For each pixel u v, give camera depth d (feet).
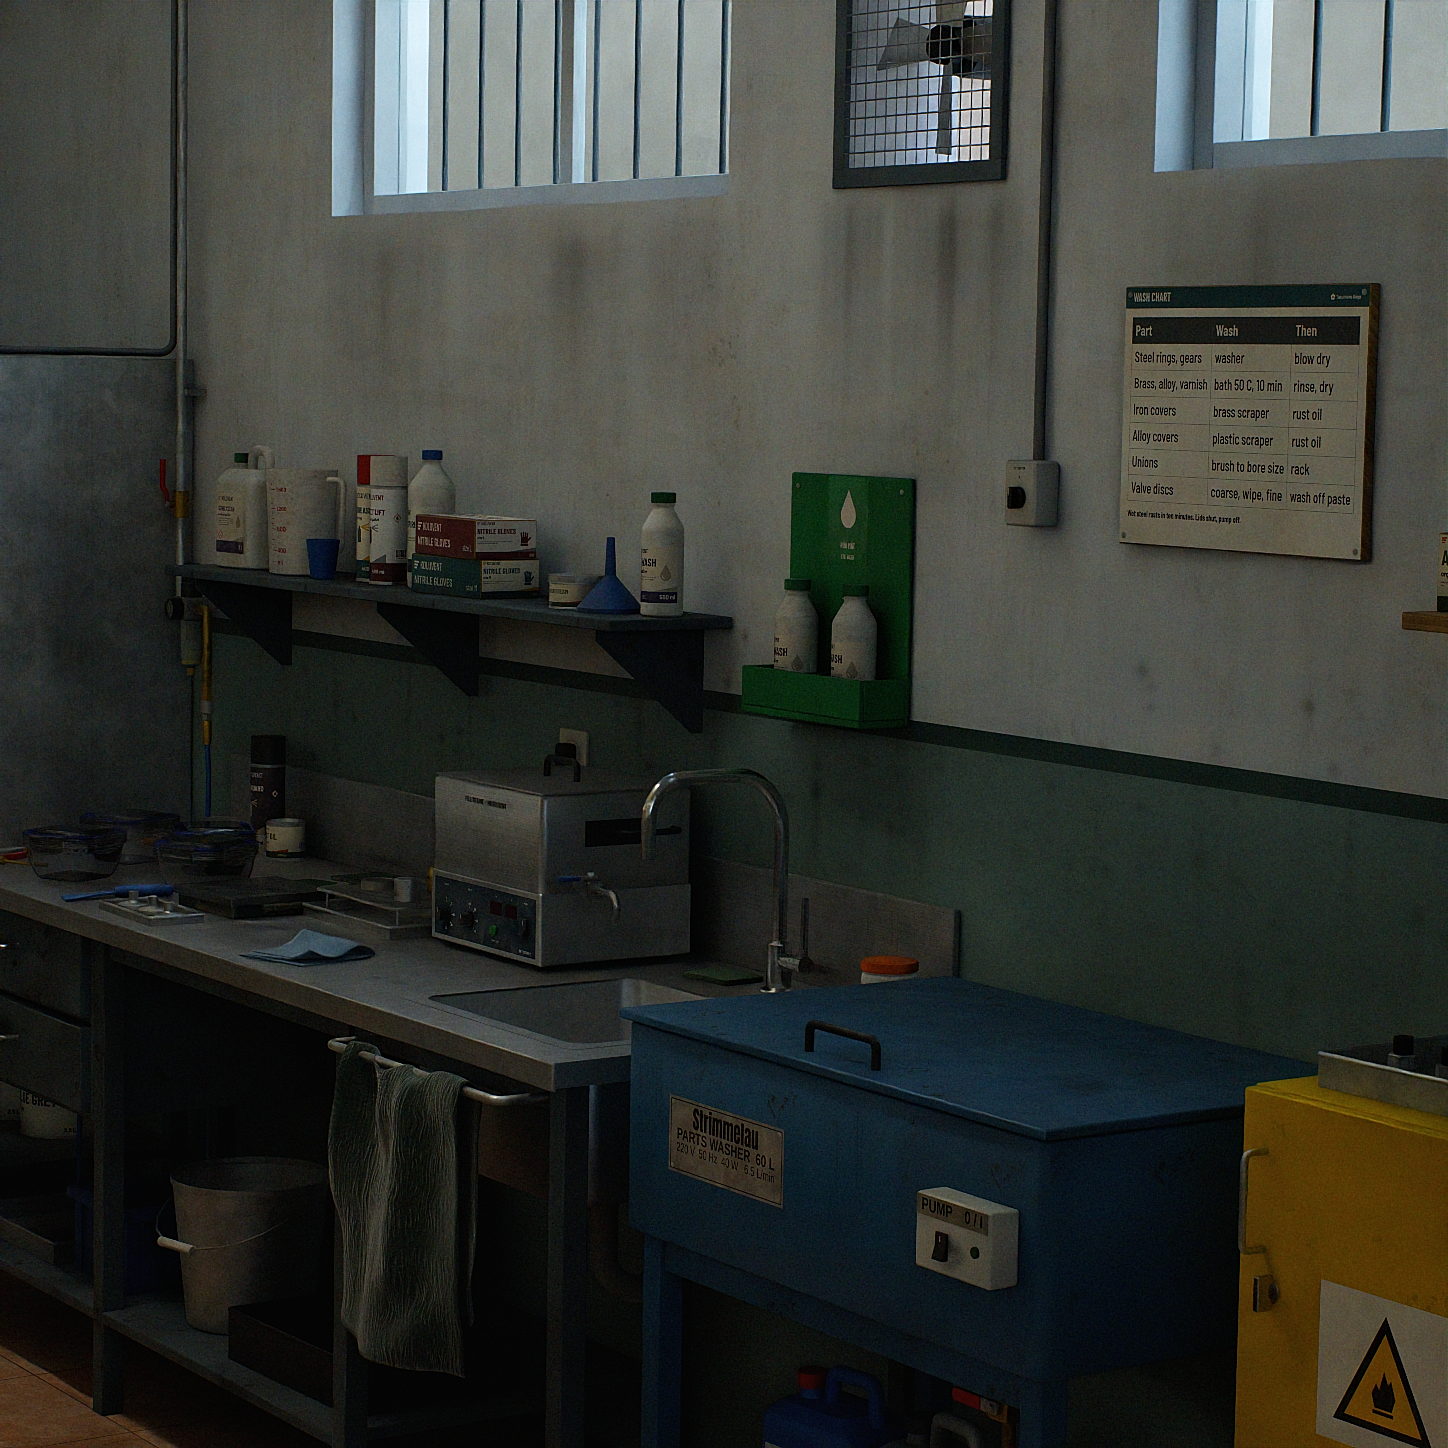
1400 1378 12.592
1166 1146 13.734
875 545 17.371
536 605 19.063
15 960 20.745
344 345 21.801
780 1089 14.811
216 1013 20.444
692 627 18.315
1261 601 15.202
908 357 17.164
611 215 19.279
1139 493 15.731
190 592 23.145
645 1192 15.692
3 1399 20.426
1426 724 14.434
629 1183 15.804
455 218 20.645
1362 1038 14.802
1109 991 16.116
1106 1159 13.570
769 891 18.198
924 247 17.029
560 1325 16.007
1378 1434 12.693
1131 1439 16.108
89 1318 22.184
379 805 21.546
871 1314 14.345
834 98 17.511
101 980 19.916
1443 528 14.317
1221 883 15.475
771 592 18.177
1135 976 15.965
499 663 20.425
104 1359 20.098
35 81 25.410
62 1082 20.259
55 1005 20.300
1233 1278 13.988
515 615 18.787
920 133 17.726
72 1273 20.910
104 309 24.610
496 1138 16.743
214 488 23.327
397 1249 16.420
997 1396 13.844
